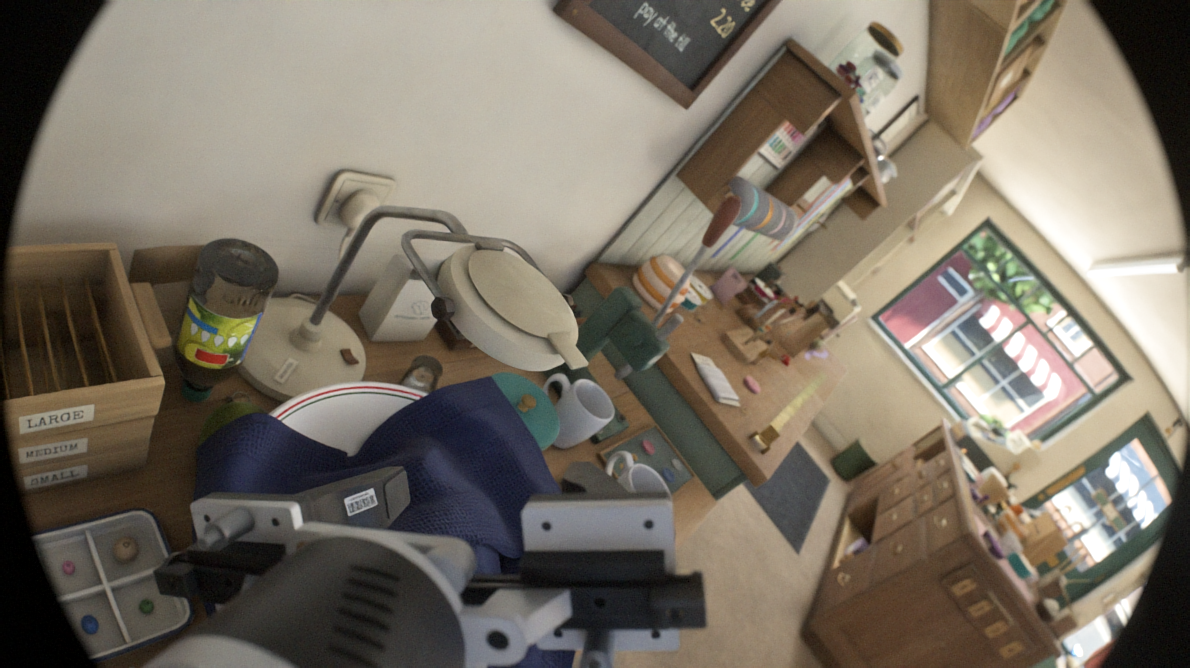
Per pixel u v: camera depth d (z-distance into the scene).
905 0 1.122
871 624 2.104
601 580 0.137
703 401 1.104
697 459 1.134
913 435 4.122
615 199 1.071
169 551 0.390
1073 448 3.499
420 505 0.497
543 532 0.146
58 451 0.341
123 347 0.408
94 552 0.350
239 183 0.522
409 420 0.612
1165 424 3.104
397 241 0.763
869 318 4.302
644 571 0.136
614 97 0.804
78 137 0.369
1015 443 3.054
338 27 0.460
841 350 4.370
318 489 0.201
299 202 0.595
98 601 0.338
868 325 4.239
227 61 0.417
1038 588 2.050
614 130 0.875
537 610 0.128
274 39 0.430
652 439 1.046
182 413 0.494
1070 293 3.442
